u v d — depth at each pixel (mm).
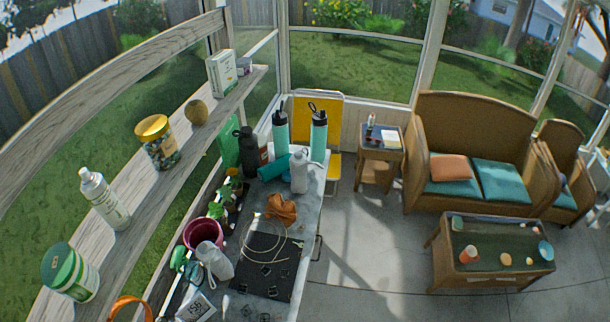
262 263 838
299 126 2323
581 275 1256
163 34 574
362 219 2017
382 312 1438
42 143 292
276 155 1207
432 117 2005
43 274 242
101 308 299
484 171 1882
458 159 1812
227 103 784
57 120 320
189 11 7484
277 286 775
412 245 1810
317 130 1088
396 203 2130
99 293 319
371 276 1643
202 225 854
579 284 1201
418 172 1687
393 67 4627
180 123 706
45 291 288
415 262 1698
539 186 1565
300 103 2241
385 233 1908
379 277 1633
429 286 1542
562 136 1679
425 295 1494
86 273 301
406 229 1925
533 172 1675
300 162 957
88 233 409
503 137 1910
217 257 691
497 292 1406
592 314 920
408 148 2046
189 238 810
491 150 2019
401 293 1527
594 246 1422
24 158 254
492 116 1835
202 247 662
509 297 1349
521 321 1174
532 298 1283
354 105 2265
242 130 979
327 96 2290
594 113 3766
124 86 484
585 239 1524
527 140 1816
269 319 689
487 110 1820
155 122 509
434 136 2100
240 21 7534
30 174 269
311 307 1491
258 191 1094
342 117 2224
